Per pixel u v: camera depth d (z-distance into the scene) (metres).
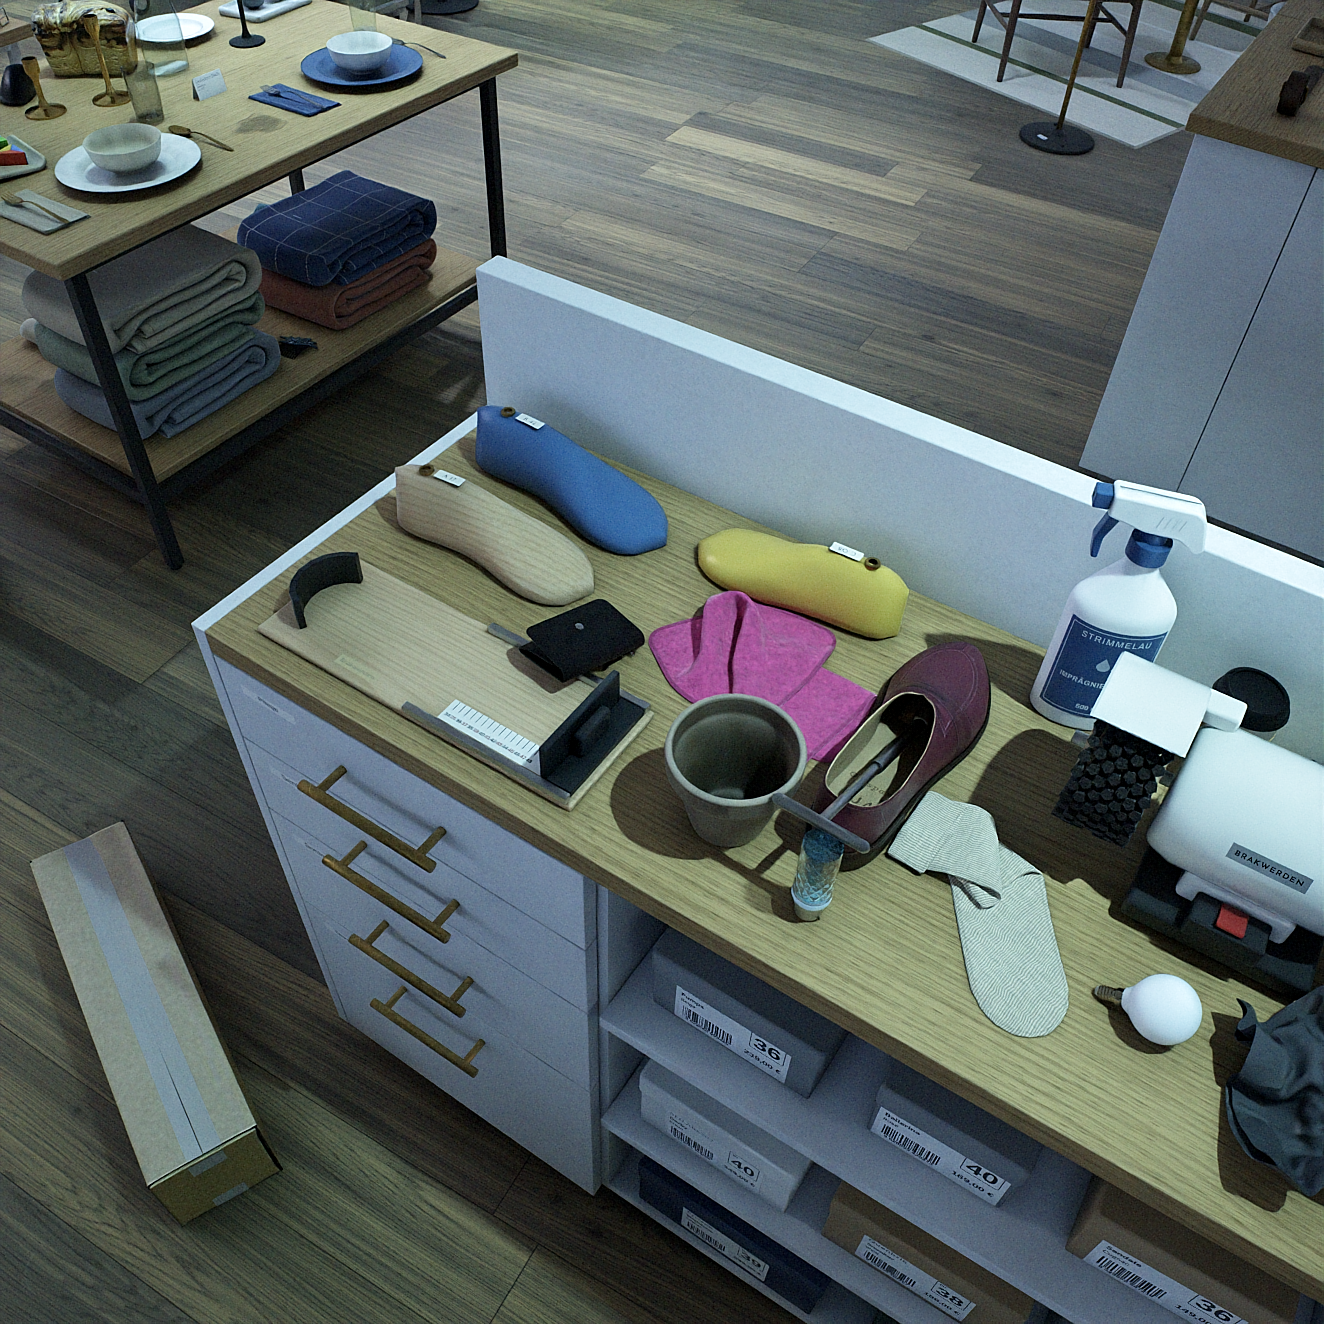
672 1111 1.288
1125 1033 0.868
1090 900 0.949
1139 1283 0.993
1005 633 1.161
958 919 0.930
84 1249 1.566
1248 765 0.851
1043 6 5.432
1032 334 3.327
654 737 1.051
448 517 1.181
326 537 1.222
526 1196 1.645
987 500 1.079
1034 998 0.883
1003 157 4.184
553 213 3.730
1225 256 2.298
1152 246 3.749
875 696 1.085
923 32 5.082
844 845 0.932
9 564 2.506
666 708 1.076
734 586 1.172
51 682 2.277
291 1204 1.623
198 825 2.059
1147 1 5.582
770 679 1.094
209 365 2.504
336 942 1.513
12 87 2.351
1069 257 3.667
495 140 2.789
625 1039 1.169
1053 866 0.971
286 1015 1.820
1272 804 0.835
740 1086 1.127
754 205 3.823
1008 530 1.087
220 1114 1.542
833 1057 1.144
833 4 5.316
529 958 1.167
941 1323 1.226
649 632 1.143
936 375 3.155
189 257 2.407
